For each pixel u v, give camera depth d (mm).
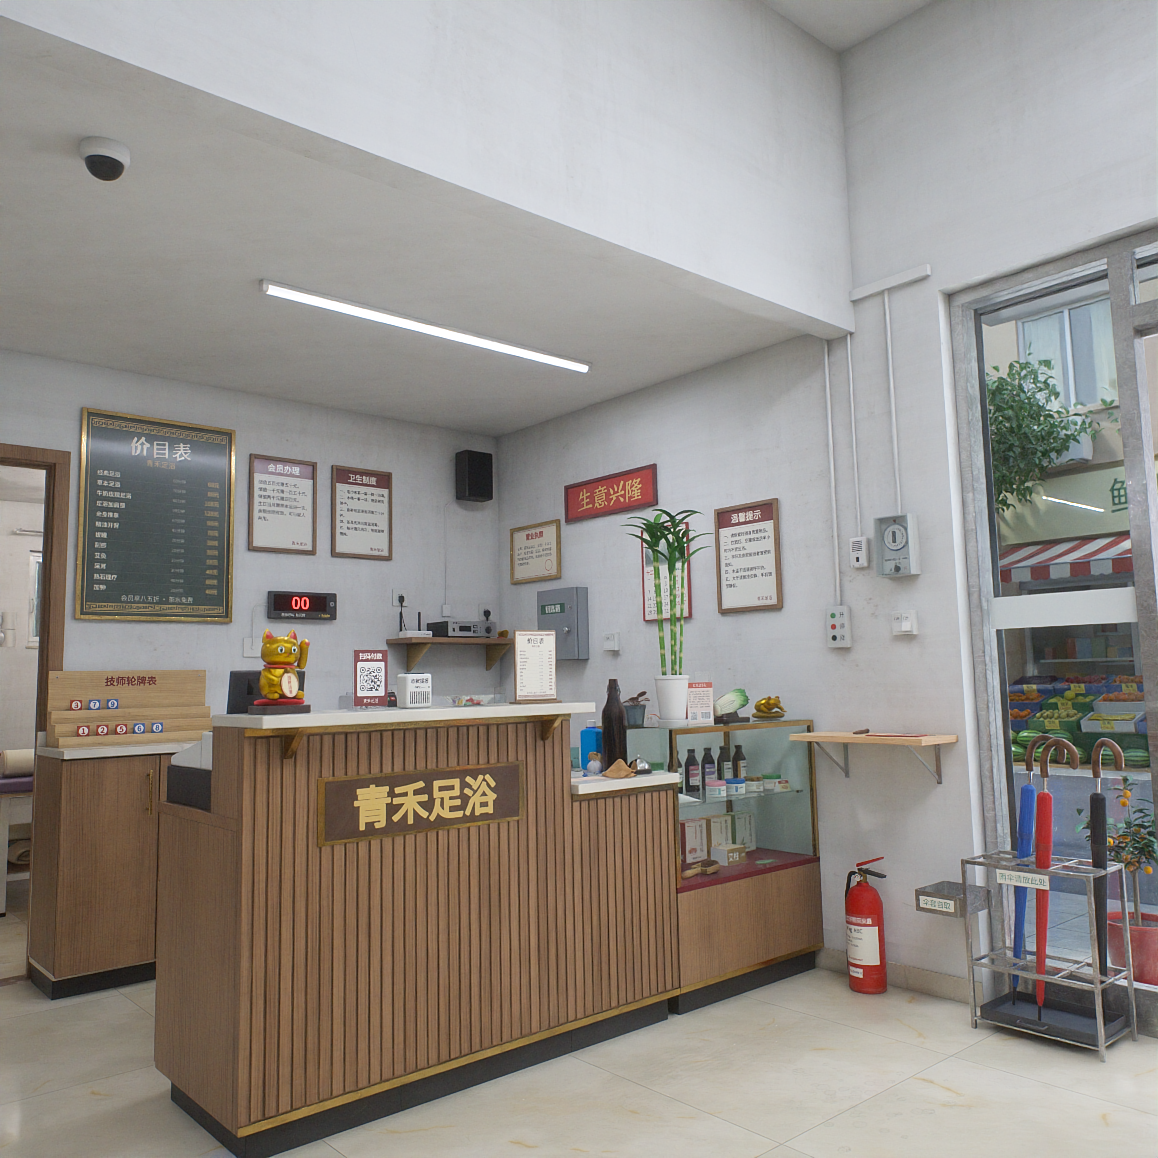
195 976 2543
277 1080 2368
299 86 2353
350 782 2560
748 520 4179
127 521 4240
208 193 2774
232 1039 2347
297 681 2507
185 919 2618
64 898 3592
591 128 2993
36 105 2339
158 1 2148
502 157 2749
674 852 3310
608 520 4861
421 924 2659
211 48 2217
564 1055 2962
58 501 4069
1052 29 3323
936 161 3621
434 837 2712
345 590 4896
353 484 4972
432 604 5220
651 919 3211
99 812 3697
